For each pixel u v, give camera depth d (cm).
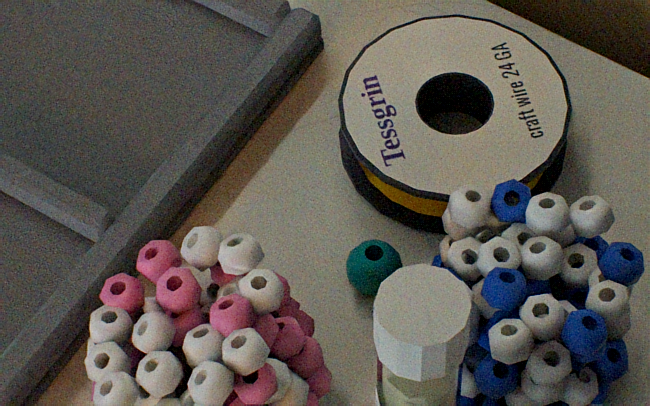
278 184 40.6
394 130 39.7
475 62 40.7
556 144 39.4
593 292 34.6
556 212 35.3
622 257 34.7
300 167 40.8
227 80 41.7
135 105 41.4
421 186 38.8
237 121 40.2
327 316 38.6
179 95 41.5
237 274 34.9
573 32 45.9
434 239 39.7
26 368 36.7
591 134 41.2
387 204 40.0
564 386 35.2
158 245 35.8
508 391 35.1
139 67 42.0
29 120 41.2
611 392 37.5
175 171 39.3
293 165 40.9
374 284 38.2
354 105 40.1
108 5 43.1
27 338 37.1
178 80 41.8
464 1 43.5
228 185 40.6
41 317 37.3
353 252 38.4
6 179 39.4
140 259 35.8
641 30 44.4
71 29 42.7
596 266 35.6
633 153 40.9
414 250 39.5
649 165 40.7
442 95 41.1
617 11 44.4
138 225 38.6
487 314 35.2
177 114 41.2
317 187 40.5
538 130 39.6
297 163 40.9
